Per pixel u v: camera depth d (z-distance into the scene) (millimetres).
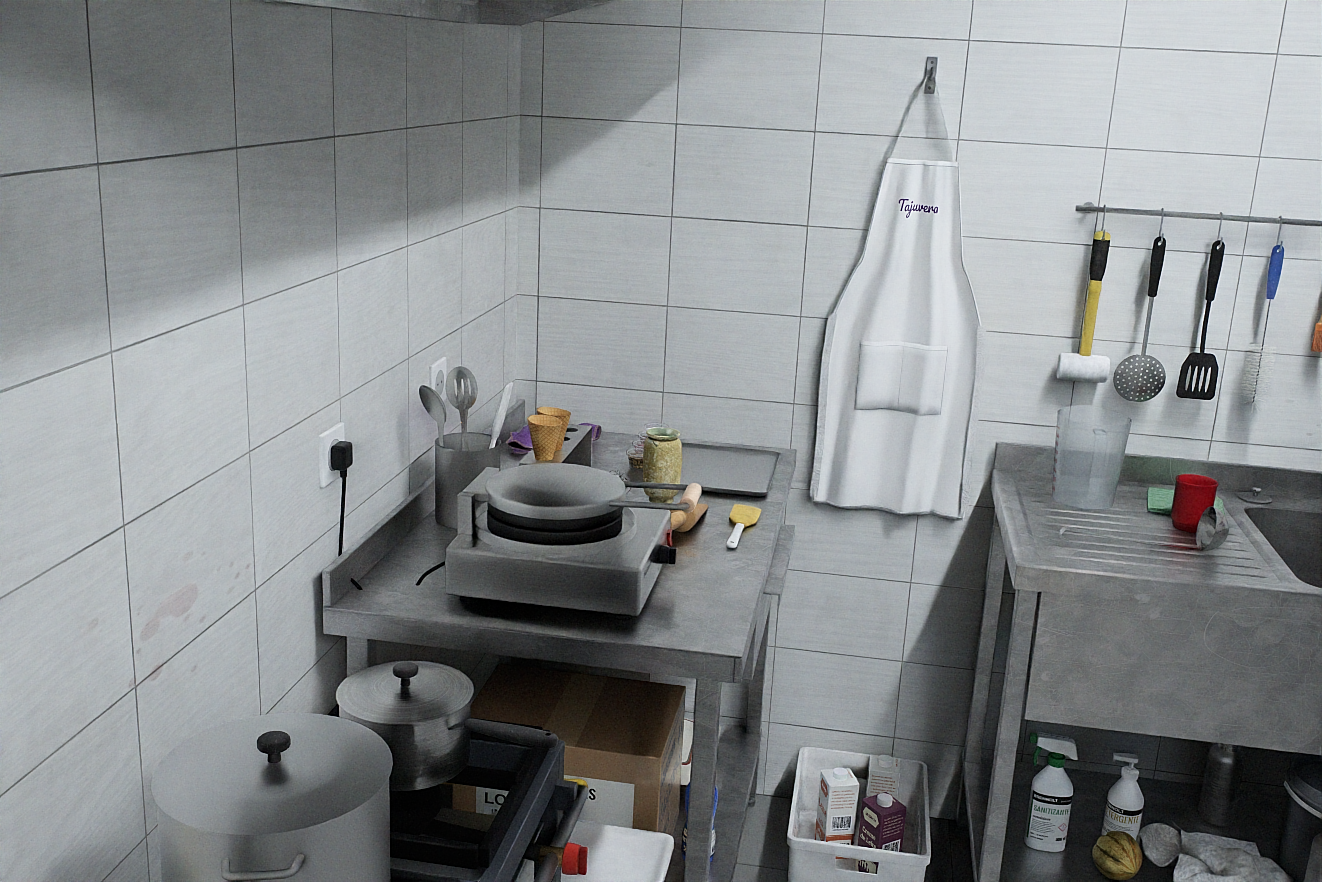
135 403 1466
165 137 1476
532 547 1988
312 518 1973
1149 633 2315
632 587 1970
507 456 2791
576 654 1949
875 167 2773
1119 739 3022
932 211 2746
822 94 2752
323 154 1893
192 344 1577
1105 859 2574
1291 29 2568
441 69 2351
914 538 2977
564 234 2928
